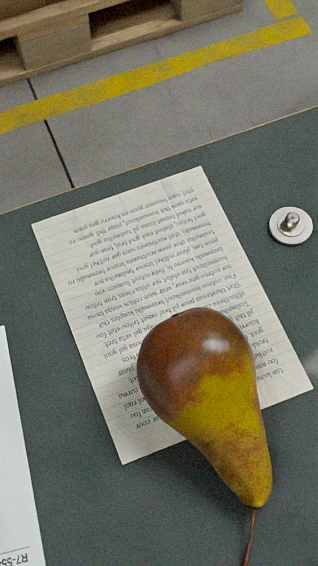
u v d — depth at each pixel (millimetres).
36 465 492
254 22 1705
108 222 566
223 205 571
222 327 461
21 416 506
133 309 536
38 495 484
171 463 491
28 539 472
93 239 560
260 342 524
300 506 479
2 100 1624
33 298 542
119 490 485
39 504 482
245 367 460
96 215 568
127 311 535
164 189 577
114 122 1596
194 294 540
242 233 561
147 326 530
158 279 545
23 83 1643
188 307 536
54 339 528
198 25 1703
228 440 459
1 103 1621
